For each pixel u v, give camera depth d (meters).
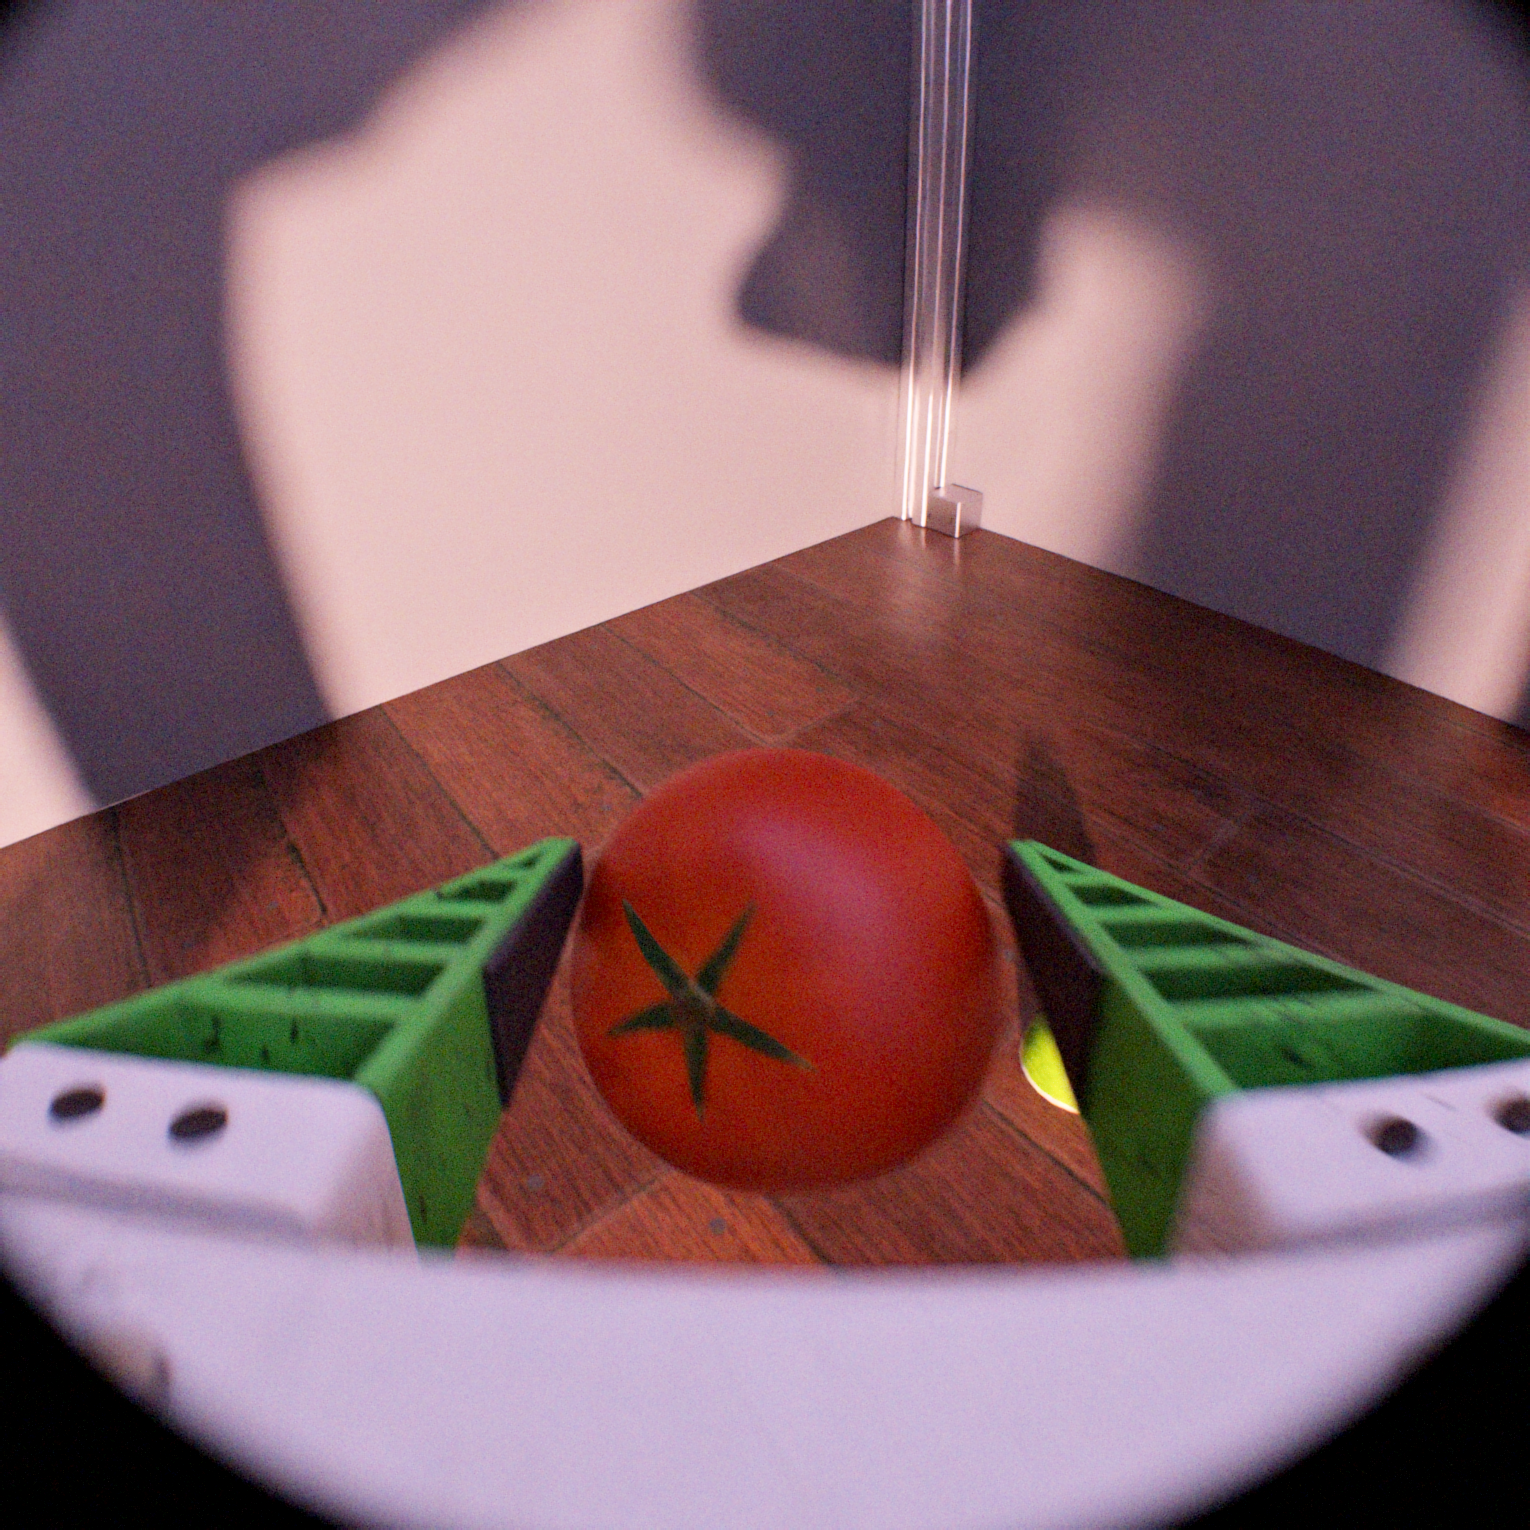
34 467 0.412
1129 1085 0.078
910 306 0.756
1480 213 0.442
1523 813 0.447
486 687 0.606
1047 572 0.739
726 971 0.106
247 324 0.454
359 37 0.431
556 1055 0.351
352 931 0.095
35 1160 0.054
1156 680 0.585
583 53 0.509
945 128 0.665
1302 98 0.494
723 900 0.108
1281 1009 0.075
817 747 0.532
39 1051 0.065
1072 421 0.714
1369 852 0.431
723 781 0.119
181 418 0.450
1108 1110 0.083
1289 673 0.587
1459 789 0.469
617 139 0.546
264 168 0.429
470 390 0.550
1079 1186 0.294
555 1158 0.312
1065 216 0.654
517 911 0.101
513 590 0.624
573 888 0.122
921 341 0.771
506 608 0.626
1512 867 0.412
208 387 0.453
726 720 0.561
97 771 0.485
